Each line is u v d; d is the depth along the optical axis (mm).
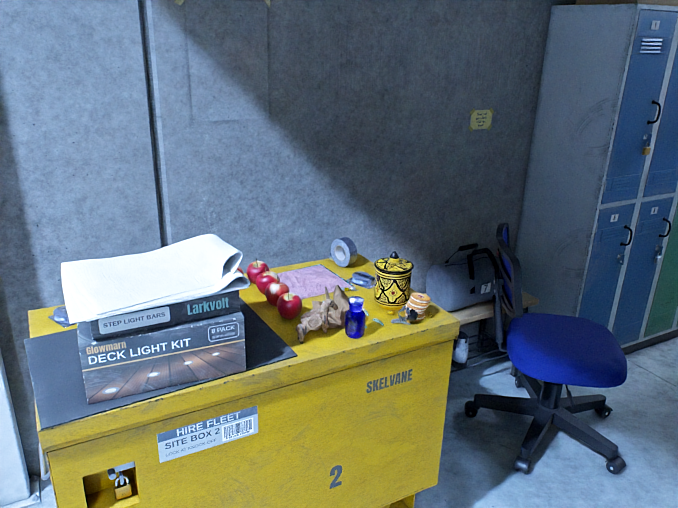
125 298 1262
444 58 2503
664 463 2429
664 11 2410
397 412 1722
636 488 2290
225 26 2023
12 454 2055
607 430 2622
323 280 1937
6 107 1792
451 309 2678
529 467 2385
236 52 2071
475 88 2639
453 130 2660
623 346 3157
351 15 2232
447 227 2847
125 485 1387
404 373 1679
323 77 2264
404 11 2335
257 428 1486
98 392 1271
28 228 1940
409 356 1665
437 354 1720
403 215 2689
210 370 1370
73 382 1348
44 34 1775
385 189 2590
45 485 2221
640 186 2740
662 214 2907
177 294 1295
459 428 2607
